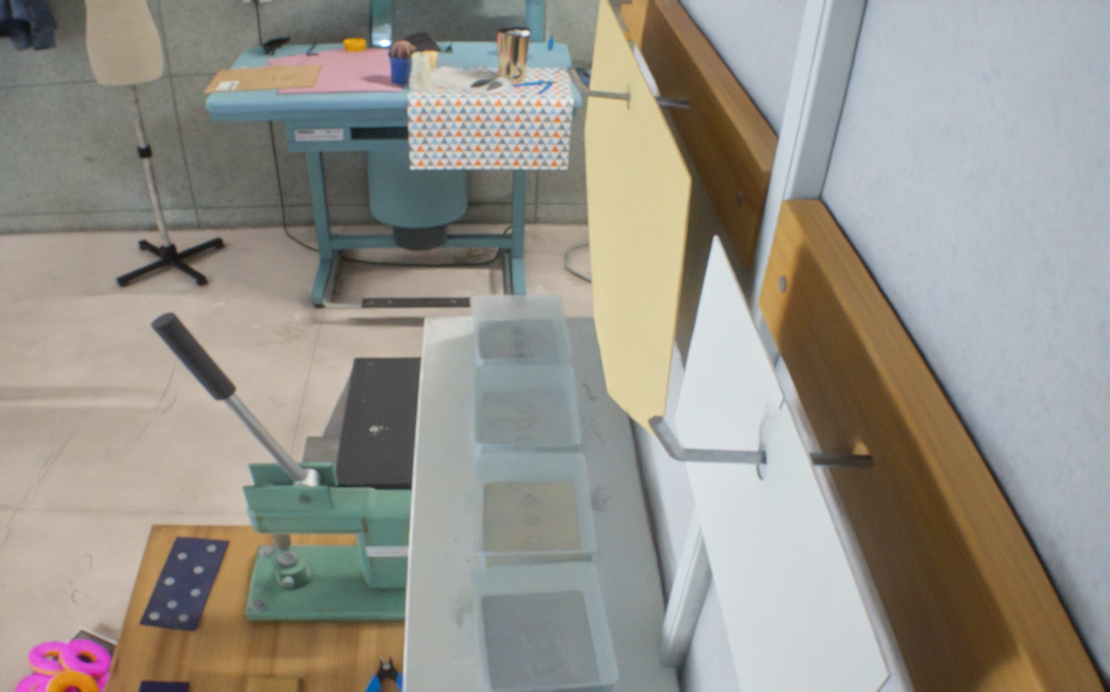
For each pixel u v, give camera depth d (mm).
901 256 300
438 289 3173
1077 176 200
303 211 3460
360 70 2635
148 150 2891
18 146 3134
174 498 2324
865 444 288
